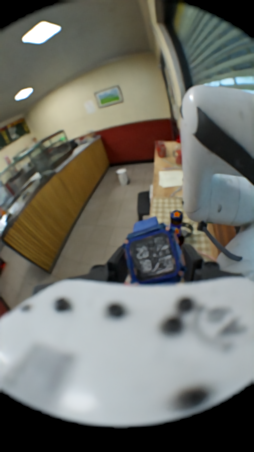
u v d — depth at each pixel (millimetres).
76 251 1628
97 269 79
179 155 733
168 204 564
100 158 2667
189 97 55
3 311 823
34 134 2767
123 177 2313
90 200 2374
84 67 1270
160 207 564
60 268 1482
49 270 1424
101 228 1811
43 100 1962
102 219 1934
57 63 795
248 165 54
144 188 2201
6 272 1584
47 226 1423
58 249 1578
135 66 1267
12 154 2311
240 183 112
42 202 1362
